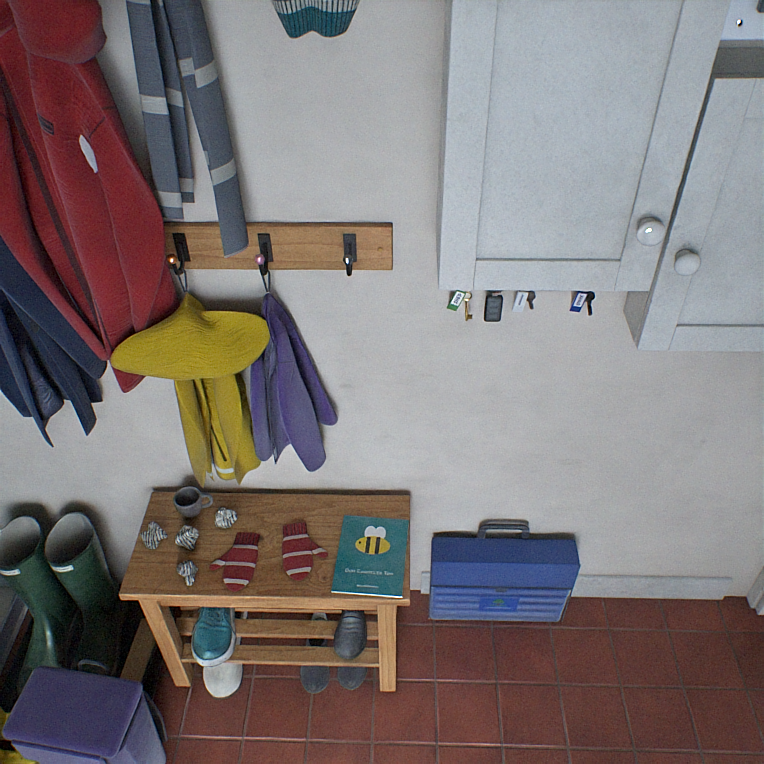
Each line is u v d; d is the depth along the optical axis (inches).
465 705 72.89
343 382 61.52
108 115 41.85
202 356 53.34
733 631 78.22
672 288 48.55
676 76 37.22
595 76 37.66
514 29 36.27
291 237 51.44
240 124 46.80
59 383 57.13
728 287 48.74
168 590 62.62
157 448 67.84
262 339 53.46
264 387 56.58
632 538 74.72
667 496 70.09
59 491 72.59
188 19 39.05
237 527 67.25
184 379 54.33
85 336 54.28
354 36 43.00
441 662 76.16
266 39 43.27
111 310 50.41
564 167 41.04
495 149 40.46
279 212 50.95
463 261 45.03
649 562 77.42
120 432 66.54
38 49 37.64
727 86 39.68
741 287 48.70
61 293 50.25
